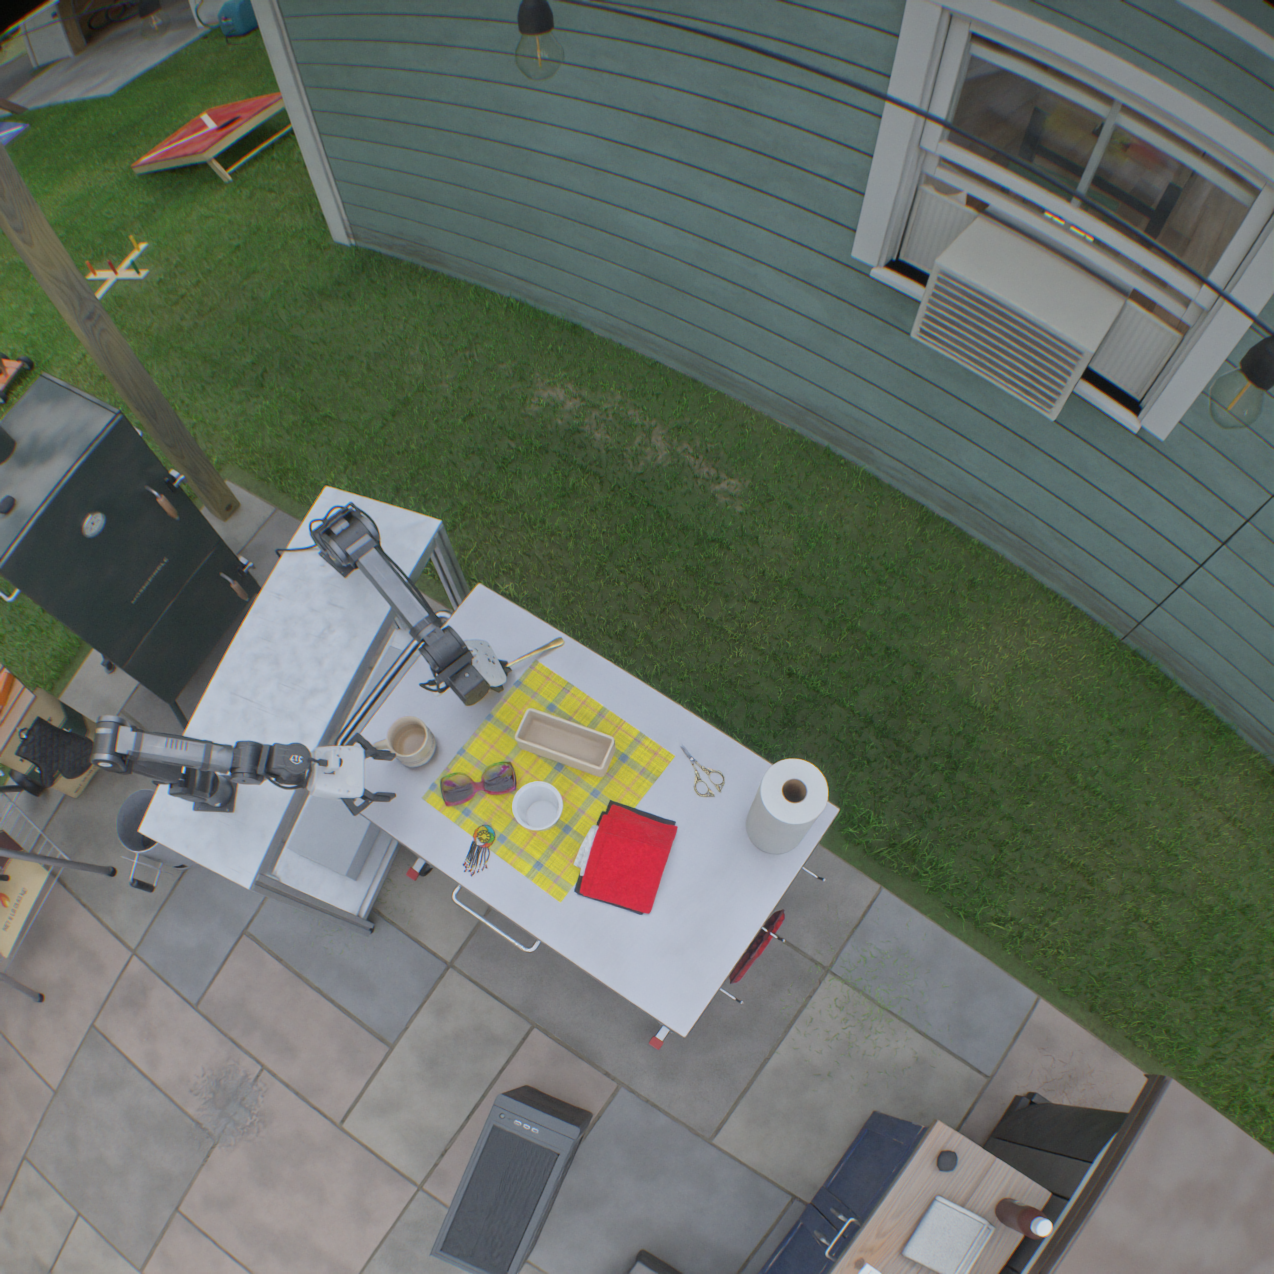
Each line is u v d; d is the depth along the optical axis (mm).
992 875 2838
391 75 2076
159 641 2488
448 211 2803
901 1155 2135
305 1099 2758
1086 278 1778
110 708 2953
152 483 2039
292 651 1992
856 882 2858
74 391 1797
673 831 1946
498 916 2843
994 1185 1966
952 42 1241
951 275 1786
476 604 2042
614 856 1909
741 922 1935
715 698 2885
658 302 2813
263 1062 2771
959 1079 2767
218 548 2472
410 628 1688
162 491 2095
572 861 1953
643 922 1935
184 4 4234
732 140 1913
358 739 1830
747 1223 2704
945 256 1774
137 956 2823
